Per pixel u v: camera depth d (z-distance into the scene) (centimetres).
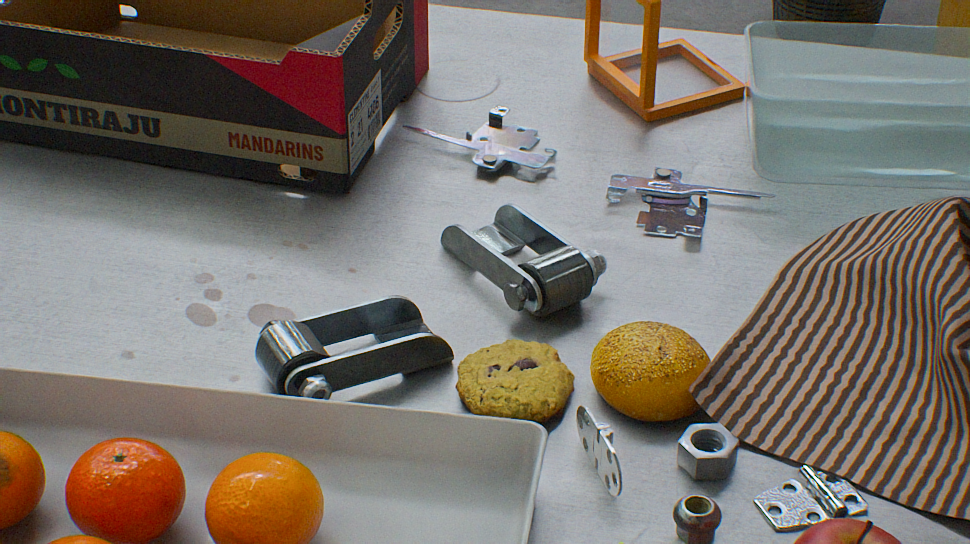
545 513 97.2
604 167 127.3
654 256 118.0
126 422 101.4
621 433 102.9
